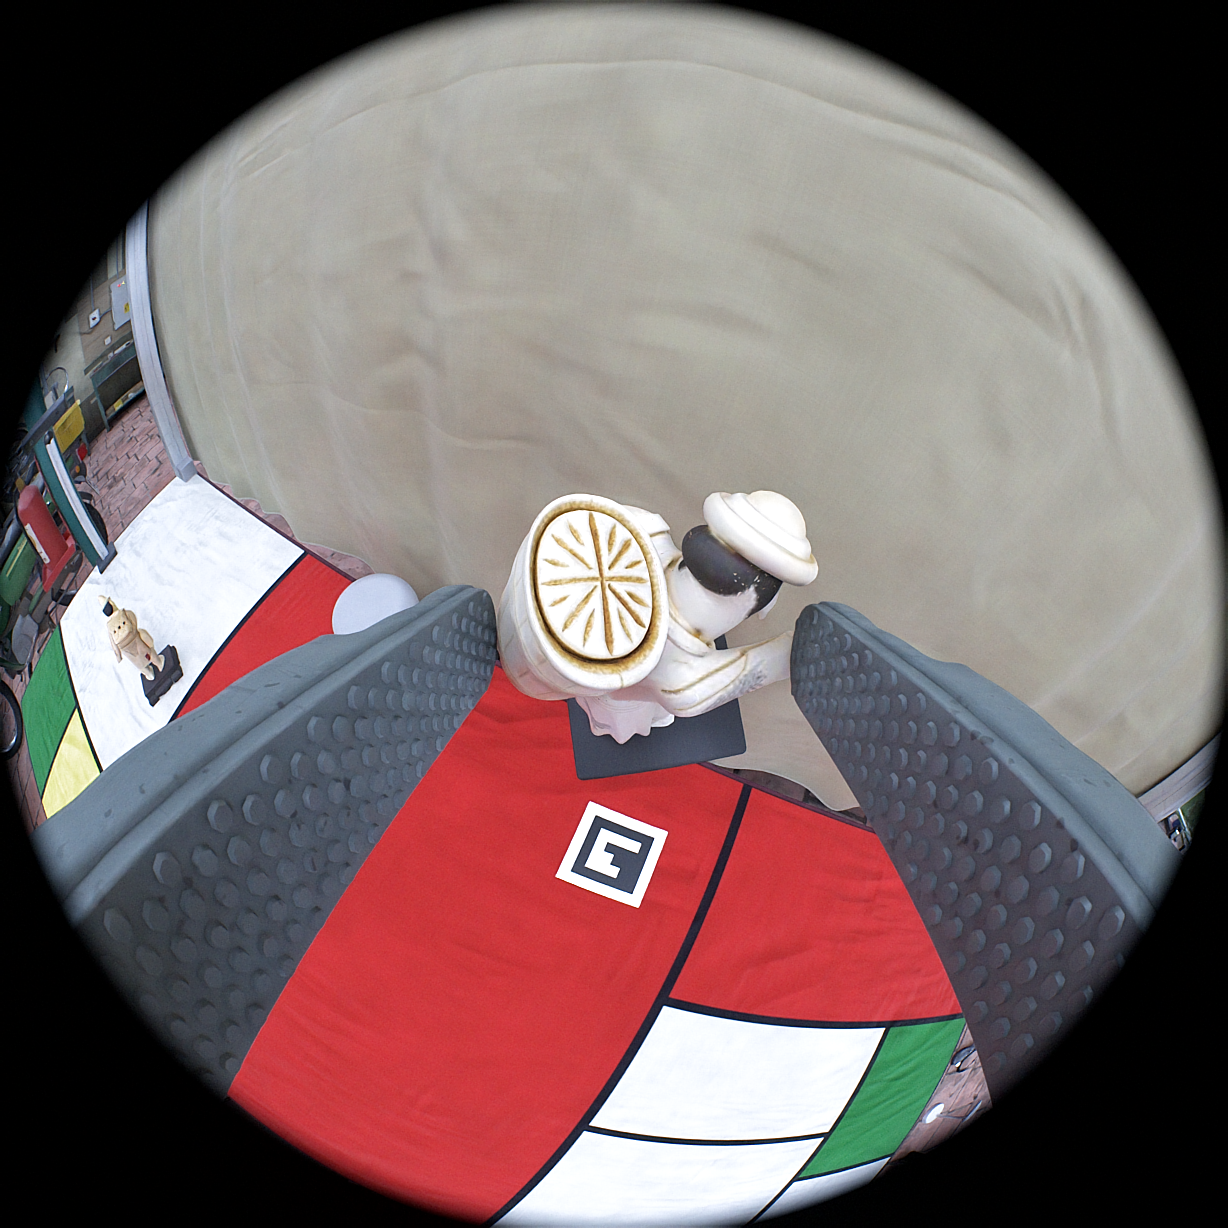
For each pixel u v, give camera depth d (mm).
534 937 299
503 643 97
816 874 364
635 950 304
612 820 376
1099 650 139
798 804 410
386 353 234
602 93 75
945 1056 179
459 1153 117
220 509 496
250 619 410
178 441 472
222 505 502
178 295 218
